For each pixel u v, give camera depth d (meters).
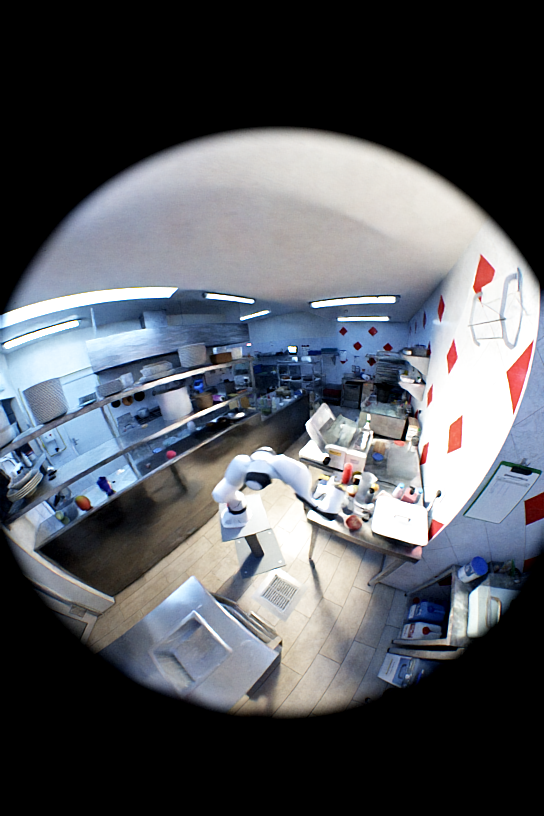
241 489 2.152
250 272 1.030
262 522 1.020
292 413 2.888
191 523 1.533
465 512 0.413
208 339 2.857
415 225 0.335
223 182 0.219
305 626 0.755
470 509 0.394
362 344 4.052
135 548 0.998
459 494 0.483
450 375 0.810
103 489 0.857
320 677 0.377
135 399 2.721
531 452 0.201
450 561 0.510
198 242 0.538
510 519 0.269
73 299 0.886
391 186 0.182
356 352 4.251
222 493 0.828
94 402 0.740
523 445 0.224
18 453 0.887
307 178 0.224
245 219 0.437
